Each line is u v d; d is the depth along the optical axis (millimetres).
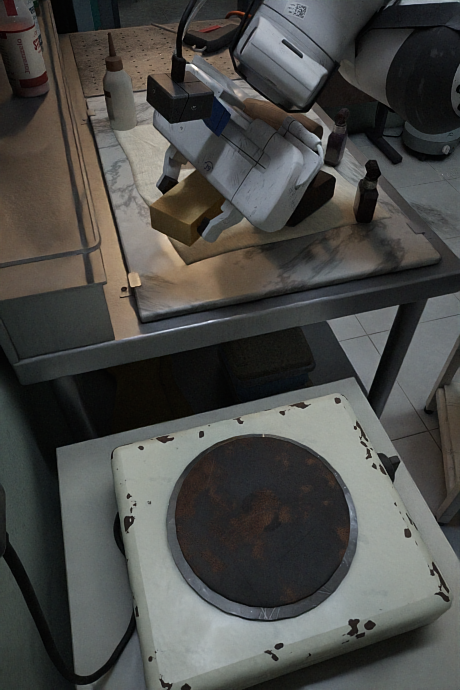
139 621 417
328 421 539
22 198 581
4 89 770
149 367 927
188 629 410
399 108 455
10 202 576
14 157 640
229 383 899
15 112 721
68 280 491
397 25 426
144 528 463
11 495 475
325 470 487
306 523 454
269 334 845
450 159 2560
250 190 468
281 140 451
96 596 493
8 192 589
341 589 430
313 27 426
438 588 431
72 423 651
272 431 530
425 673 453
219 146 492
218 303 576
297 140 457
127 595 494
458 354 1355
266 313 581
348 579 435
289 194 458
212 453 499
